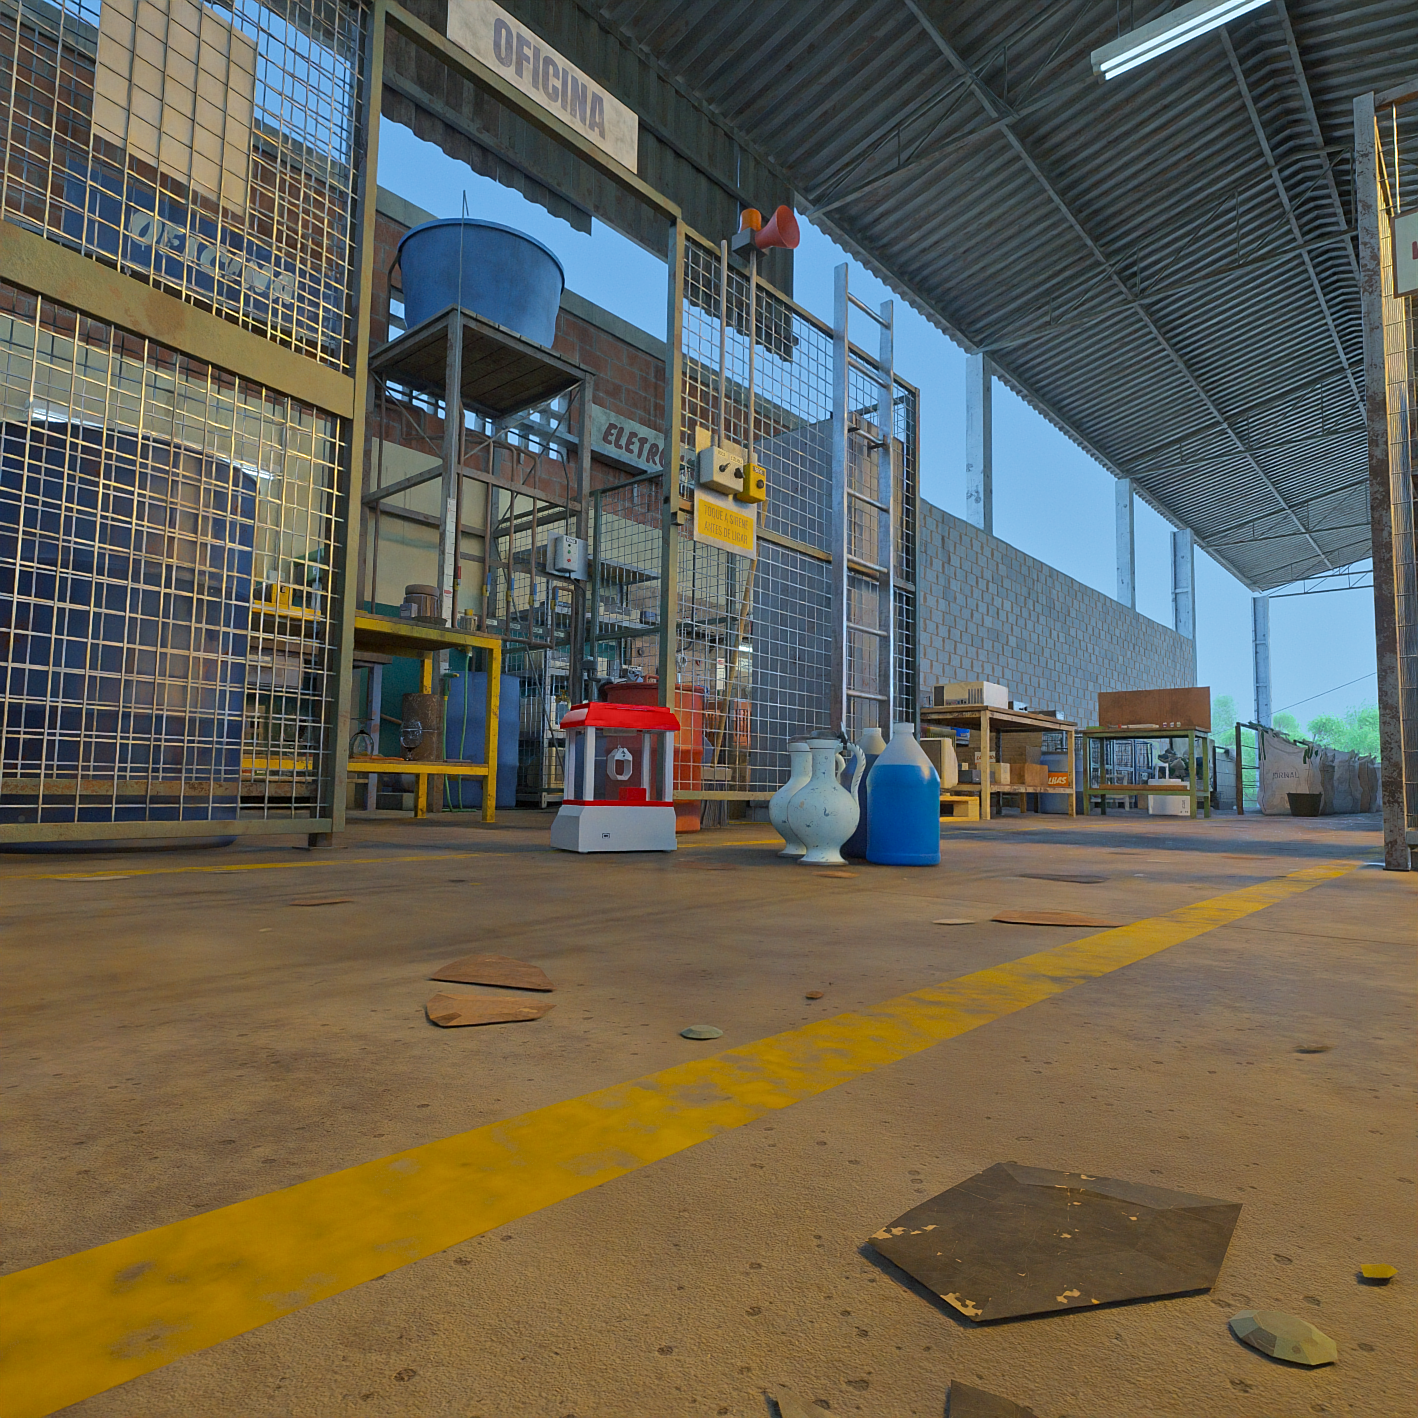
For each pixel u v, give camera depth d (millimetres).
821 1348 245
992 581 13277
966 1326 256
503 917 1043
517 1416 216
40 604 1825
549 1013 603
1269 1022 615
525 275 5669
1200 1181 357
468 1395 223
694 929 980
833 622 3662
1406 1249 305
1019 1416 216
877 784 1921
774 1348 244
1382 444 2101
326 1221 309
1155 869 1939
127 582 1708
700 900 1240
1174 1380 234
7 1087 439
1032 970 784
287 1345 242
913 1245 296
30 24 4647
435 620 3720
